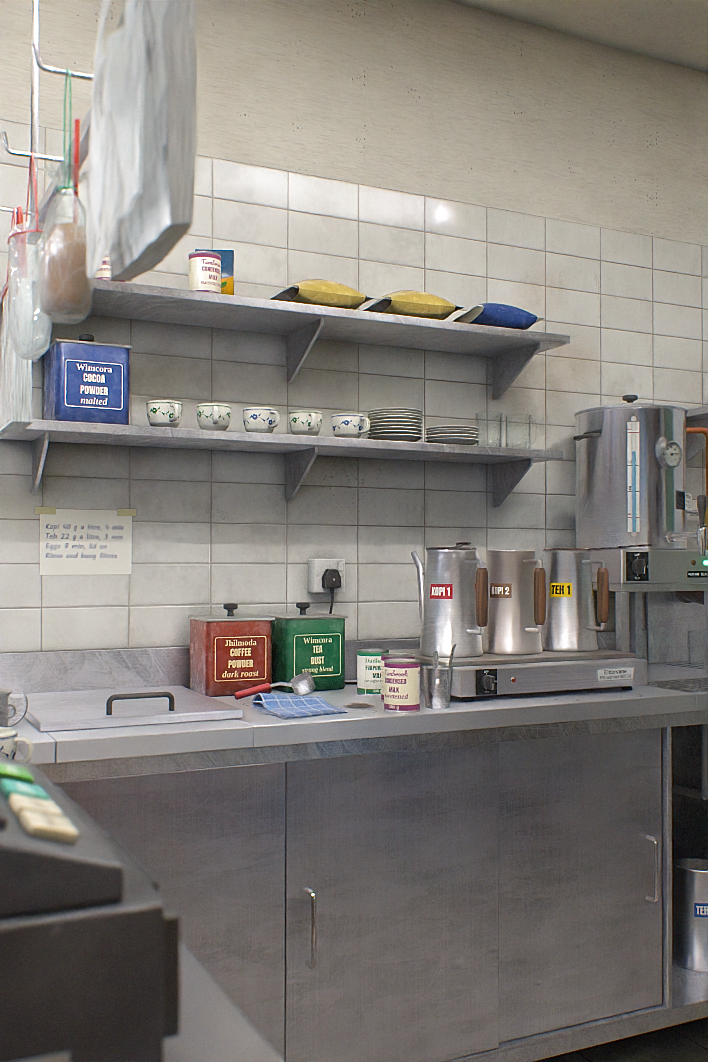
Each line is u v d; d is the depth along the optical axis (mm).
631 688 2462
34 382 2337
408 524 2754
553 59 2988
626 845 2356
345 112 2692
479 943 2163
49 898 599
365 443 2462
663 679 2687
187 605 2485
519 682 2300
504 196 2906
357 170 2704
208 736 1880
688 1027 2667
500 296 2894
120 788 1826
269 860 1947
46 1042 585
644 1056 2511
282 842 1959
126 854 794
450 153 2830
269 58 2601
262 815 1942
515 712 2174
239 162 2561
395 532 2736
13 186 2324
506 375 2812
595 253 3044
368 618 2697
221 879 1905
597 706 2269
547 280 2966
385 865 2069
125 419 2240
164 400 2291
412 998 2091
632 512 2683
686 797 2915
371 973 2051
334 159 2675
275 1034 1947
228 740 1897
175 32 812
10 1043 577
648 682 2627
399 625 2737
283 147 2613
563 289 2991
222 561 2525
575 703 2243
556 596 2542
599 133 3058
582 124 3030
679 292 3184
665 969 2390
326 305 2448
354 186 2700
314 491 2636
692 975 2580
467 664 2300
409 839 2094
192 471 2496
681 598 3133
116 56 866
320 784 2009
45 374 2284
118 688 2393
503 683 2281
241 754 1926
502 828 2210
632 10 2880
